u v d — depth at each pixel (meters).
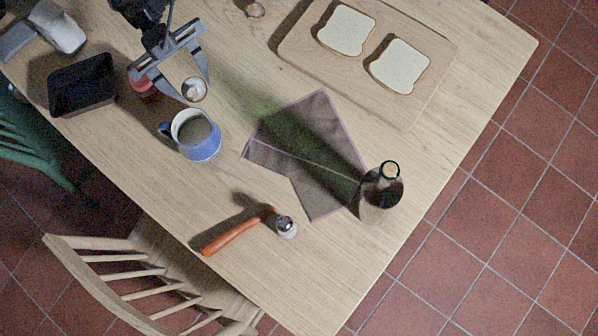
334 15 1.159
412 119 1.108
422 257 1.816
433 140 1.118
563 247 1.815
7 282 1.795
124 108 1.146
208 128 1.082
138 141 1.125
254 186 1.097
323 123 1.129
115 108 1.146
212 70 1.166
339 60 1.144
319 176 1.091
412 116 1.109
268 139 1.119
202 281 1.356
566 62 2.006
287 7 1.206
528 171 1.890
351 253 1.059
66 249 0.987
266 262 1.056
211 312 1.335
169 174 1.105
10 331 1.745
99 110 1.146
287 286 1.043
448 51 1.149
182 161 1.112
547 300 1.766
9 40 1.186
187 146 0.996
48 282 1.798
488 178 1.885
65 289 1.796
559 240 1.822
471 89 1.148
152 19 0.842
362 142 1.119
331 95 1.147
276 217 1.080
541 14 2.065
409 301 1.777
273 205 1.086
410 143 1.117
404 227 1.071
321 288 1.042
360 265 1.053
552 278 1.786
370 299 1.781
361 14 1.160
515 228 1.836
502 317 1.755
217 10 1.207
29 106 1.493
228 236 1.047
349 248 1.062
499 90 1.147
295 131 1.124
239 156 1.114
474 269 1.802
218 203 1.088
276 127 1.128
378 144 1.117
